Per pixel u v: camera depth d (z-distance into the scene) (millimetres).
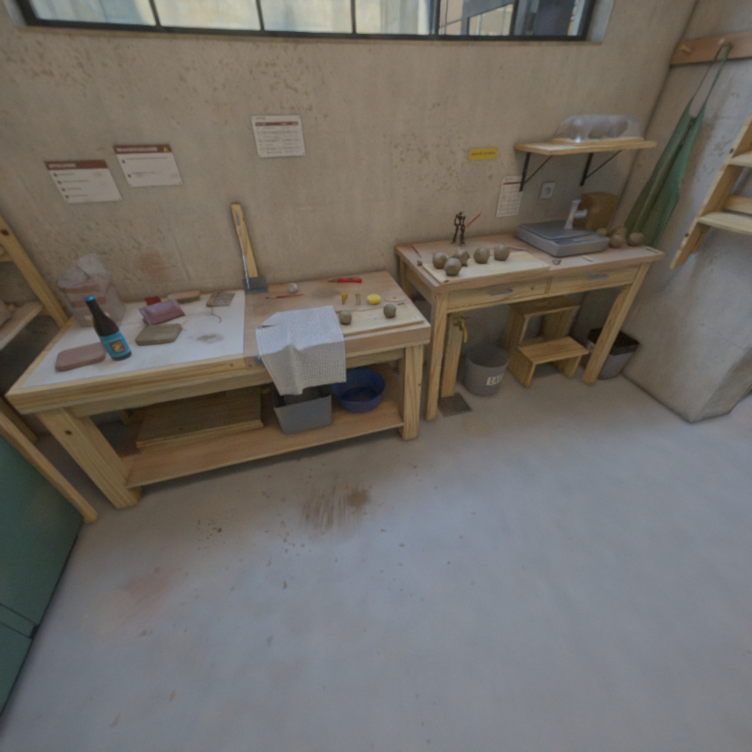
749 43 1593
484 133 1831
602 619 1345
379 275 2054
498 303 1791
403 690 1191
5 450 1275
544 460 1926
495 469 1883
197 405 1985
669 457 1934
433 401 2082
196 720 1146
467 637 1303
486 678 1213
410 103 1662
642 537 1589
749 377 1990
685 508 1698
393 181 1841
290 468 1907
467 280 1623
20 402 1274
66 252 1633
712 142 1790
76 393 1311
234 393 2168
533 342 2633
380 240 2005
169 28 1403
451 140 1807
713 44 1709
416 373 1761
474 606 1380
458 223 2074
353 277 2035
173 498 1774
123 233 1648
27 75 1299
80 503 1604
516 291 1778
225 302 1788
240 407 1967
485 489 1788
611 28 1725
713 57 1716
